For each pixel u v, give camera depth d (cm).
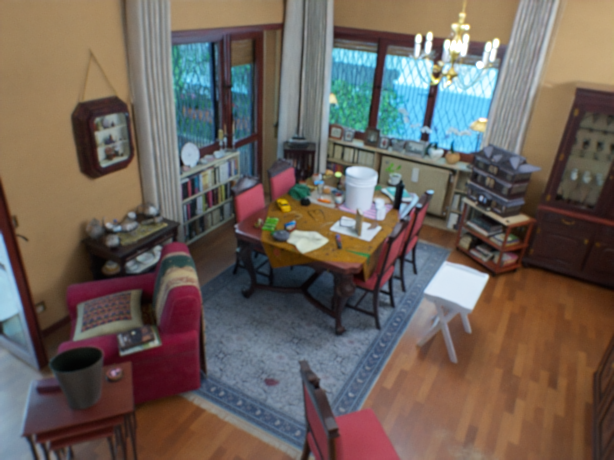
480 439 334.6
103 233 404.3
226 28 489.9
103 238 407.5
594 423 337.5
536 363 406.7
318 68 604.5
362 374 381.8
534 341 432.2
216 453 312.1
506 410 359.1
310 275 504.5
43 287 384.8
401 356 403.8
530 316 465.3
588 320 465.5
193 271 342.3
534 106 513.6
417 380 380.4
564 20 471.6
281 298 465.3
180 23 436.1
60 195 375.3
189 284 323.7
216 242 555.3
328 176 551.2
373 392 366.4
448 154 586.5
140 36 382.2
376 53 599.8
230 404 347.3
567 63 484.2
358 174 482.6
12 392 346.5
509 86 513.0
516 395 373.1
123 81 398.2
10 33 311.1
